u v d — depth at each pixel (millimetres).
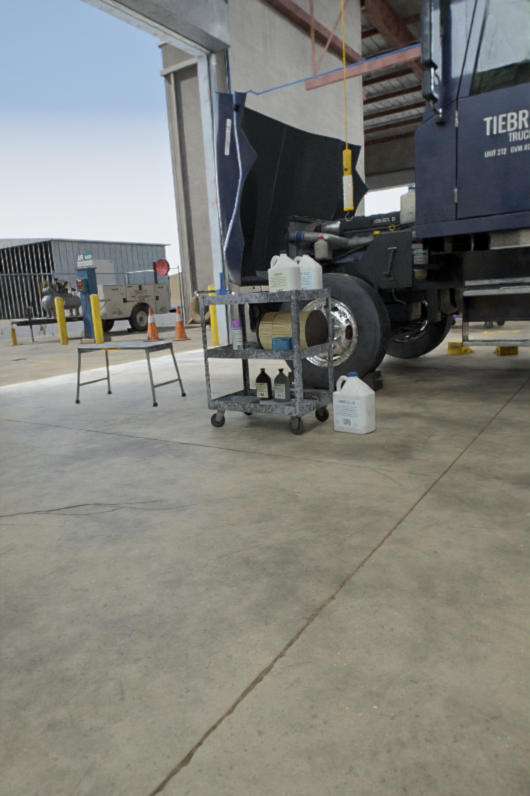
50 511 2382
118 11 7080
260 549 1906
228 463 2897
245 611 1540
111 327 16476
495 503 2164
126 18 7270
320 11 11409
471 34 3608
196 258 17000
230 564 1813
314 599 1577
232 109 4934
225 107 4979
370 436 3238
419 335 6269
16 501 2532
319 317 3456
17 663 1376
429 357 6430
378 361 4580
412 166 24479
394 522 2052
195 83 15758
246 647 1383
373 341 4439
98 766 1055
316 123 11540
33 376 7036
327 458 2874
